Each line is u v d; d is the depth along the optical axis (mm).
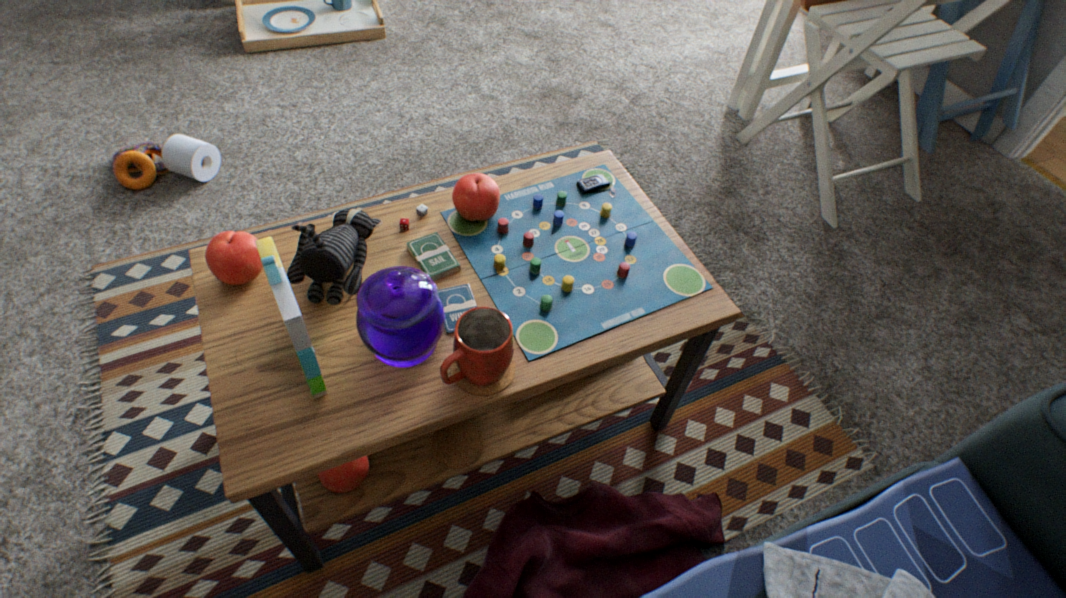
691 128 2038
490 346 899
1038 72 1910
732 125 2064
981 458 804
